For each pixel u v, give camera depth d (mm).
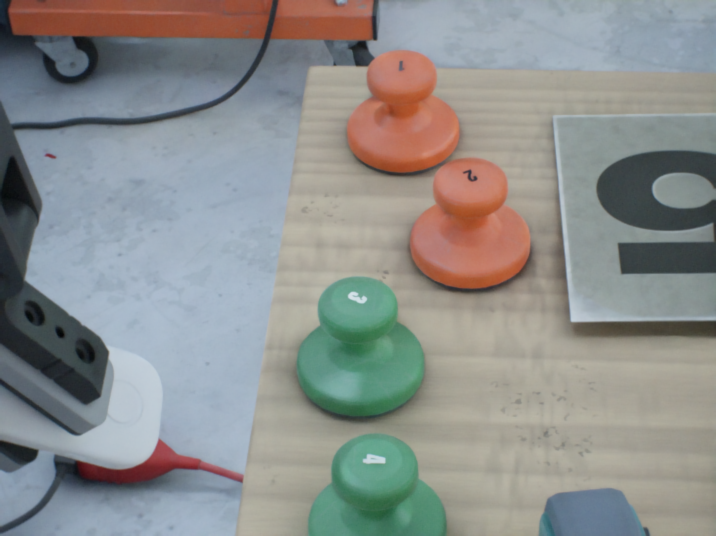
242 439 2049
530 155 1050
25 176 414
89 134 2436
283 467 892
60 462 1986
